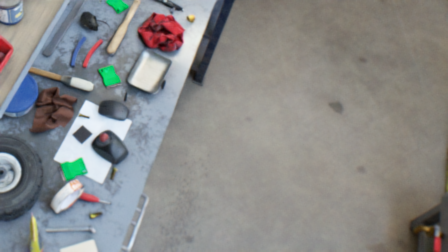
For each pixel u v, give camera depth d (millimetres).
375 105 2722
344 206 2424
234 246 2338
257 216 2412
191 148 2620
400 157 2552
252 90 2802
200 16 2039
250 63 2903
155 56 1919
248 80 2839
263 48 2959
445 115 2674
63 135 1763
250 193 2476
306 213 2411
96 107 1820
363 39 2969
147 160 1699
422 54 2895
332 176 2509
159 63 1907
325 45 2955
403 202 2424
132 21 2037
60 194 1537
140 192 1638
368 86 2790
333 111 2711
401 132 2629
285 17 3082
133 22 2034
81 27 2029
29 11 1526
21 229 1585
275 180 2508
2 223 1598
